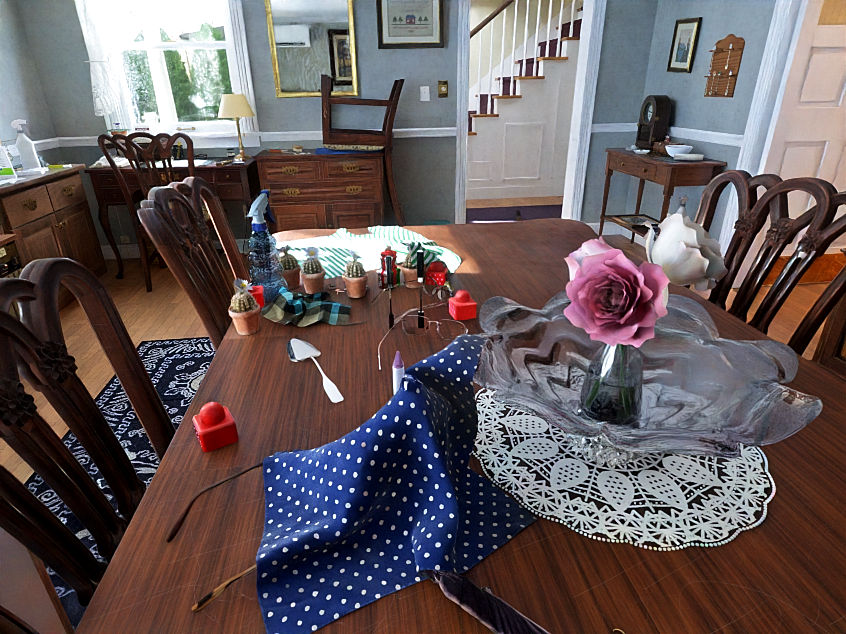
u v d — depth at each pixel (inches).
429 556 19.26
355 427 28.61
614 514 22.48
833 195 44.81
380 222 148.91
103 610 18.75
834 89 110.55
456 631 17.83
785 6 105.19
